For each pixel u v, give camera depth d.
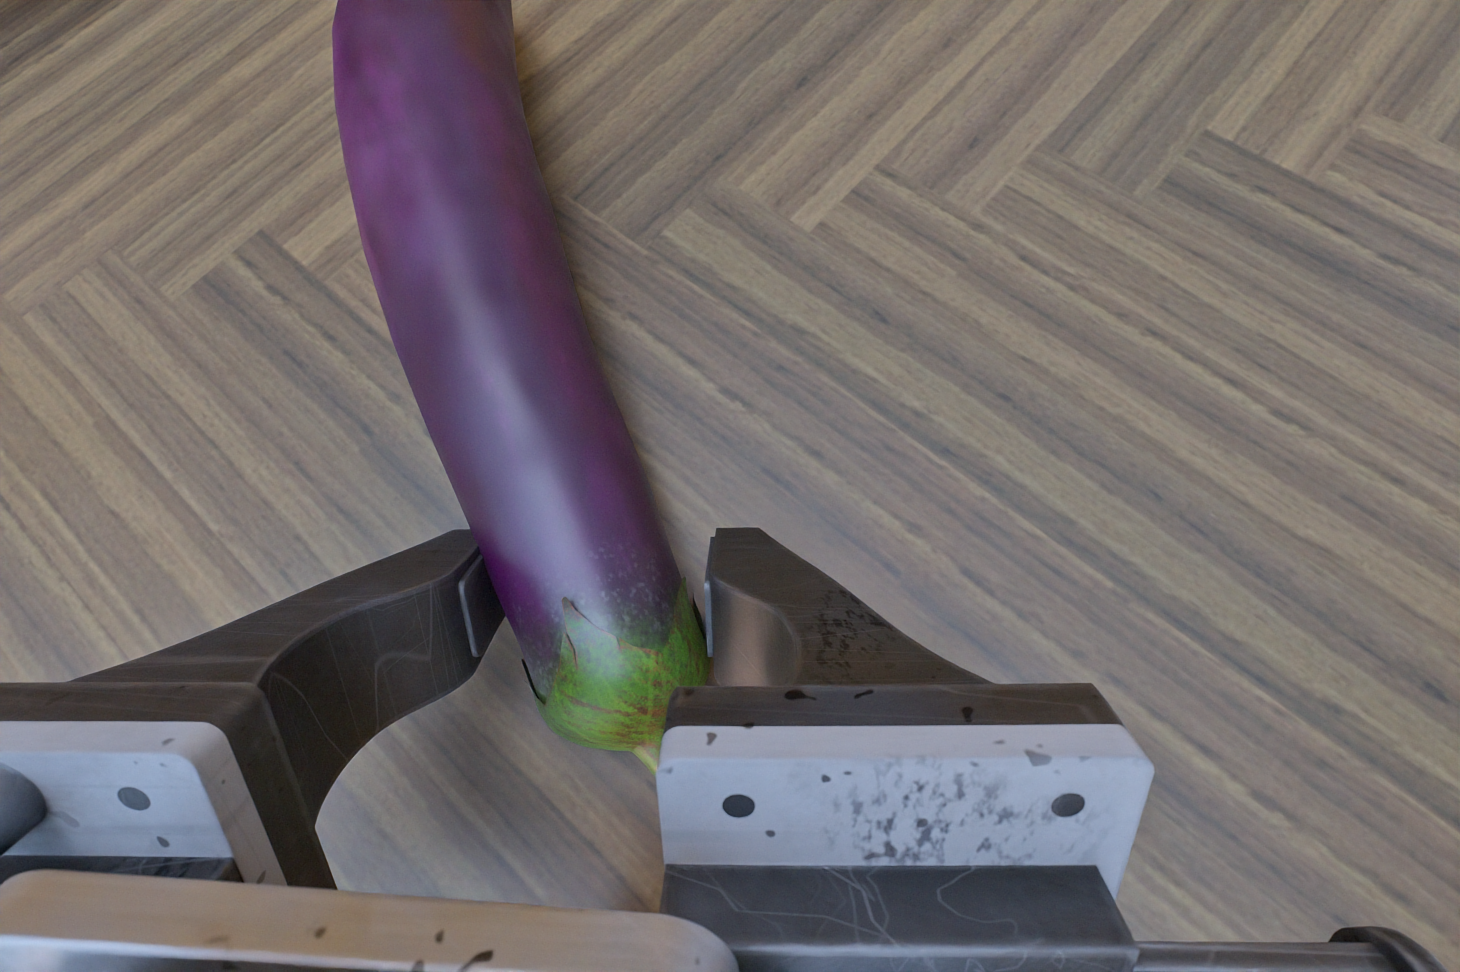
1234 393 0.154
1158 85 0.184
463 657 0.121
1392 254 0.162
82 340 0.183
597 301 0.174
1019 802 0.060
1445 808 0.125
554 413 0.124
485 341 0.126
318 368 0.174
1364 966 0.059
